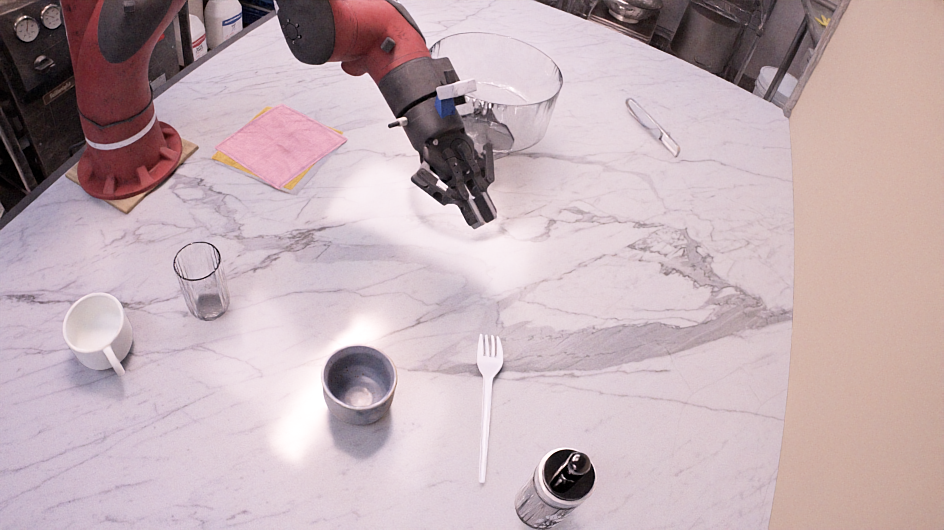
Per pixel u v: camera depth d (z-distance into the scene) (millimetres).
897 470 481
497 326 842
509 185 1036
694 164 1190
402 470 682
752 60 2899
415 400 746
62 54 1280
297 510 624
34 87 1274
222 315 768
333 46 652
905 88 761
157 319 741
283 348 756
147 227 836
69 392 639
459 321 836
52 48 1239
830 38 1246
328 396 659
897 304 615
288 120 1042
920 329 543
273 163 964
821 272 905
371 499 652
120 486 585
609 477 720
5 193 1717
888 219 713
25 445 578
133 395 663
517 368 803
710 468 749
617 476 723
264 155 973
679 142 1232
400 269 875
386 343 791
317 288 827
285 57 1183
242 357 735
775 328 936
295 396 716
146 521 568
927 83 691
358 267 864
